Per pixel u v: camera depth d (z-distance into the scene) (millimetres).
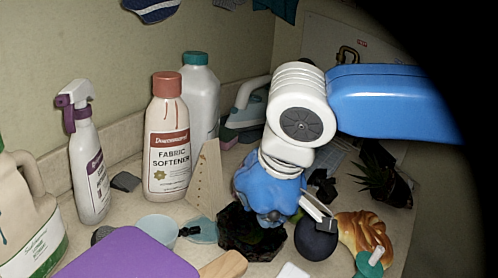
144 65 560
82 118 425
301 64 225
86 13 390
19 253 402
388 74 159
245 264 452
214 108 526
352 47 572
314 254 453
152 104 448
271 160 316
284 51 781
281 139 274
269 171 332
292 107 225
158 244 360
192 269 337
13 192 351
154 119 458
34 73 417
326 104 208
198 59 472
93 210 531
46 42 388
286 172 320
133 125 634
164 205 585
